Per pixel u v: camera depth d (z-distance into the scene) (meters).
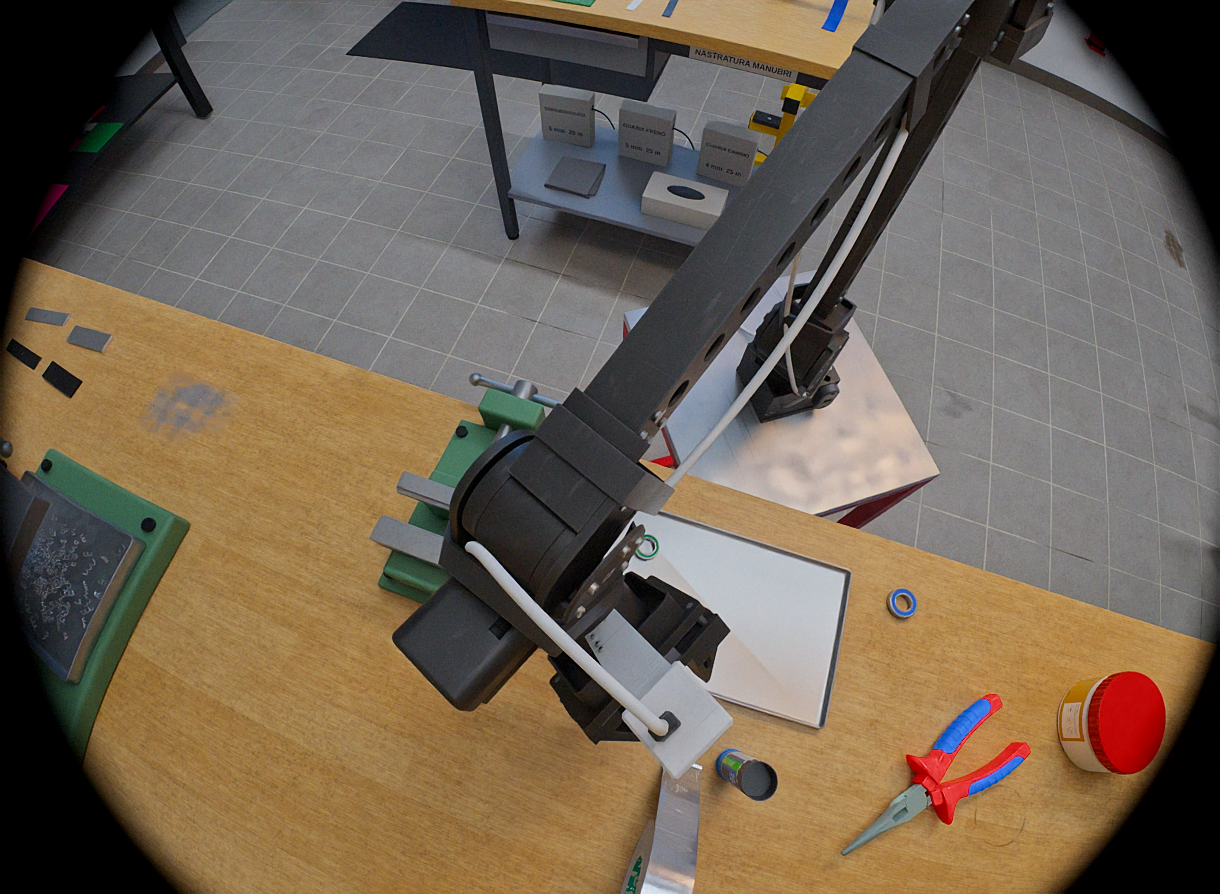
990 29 0.242
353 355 1.649
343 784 0.421
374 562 0.500
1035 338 1.755
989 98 2.367
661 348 0.240
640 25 1.082
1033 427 1.608
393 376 1.621
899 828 0.417
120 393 0.568
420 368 1.635
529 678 0.463
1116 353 1.746
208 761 0.421
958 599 0.498
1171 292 1.899
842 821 0.420
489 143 1.518
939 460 1.552
